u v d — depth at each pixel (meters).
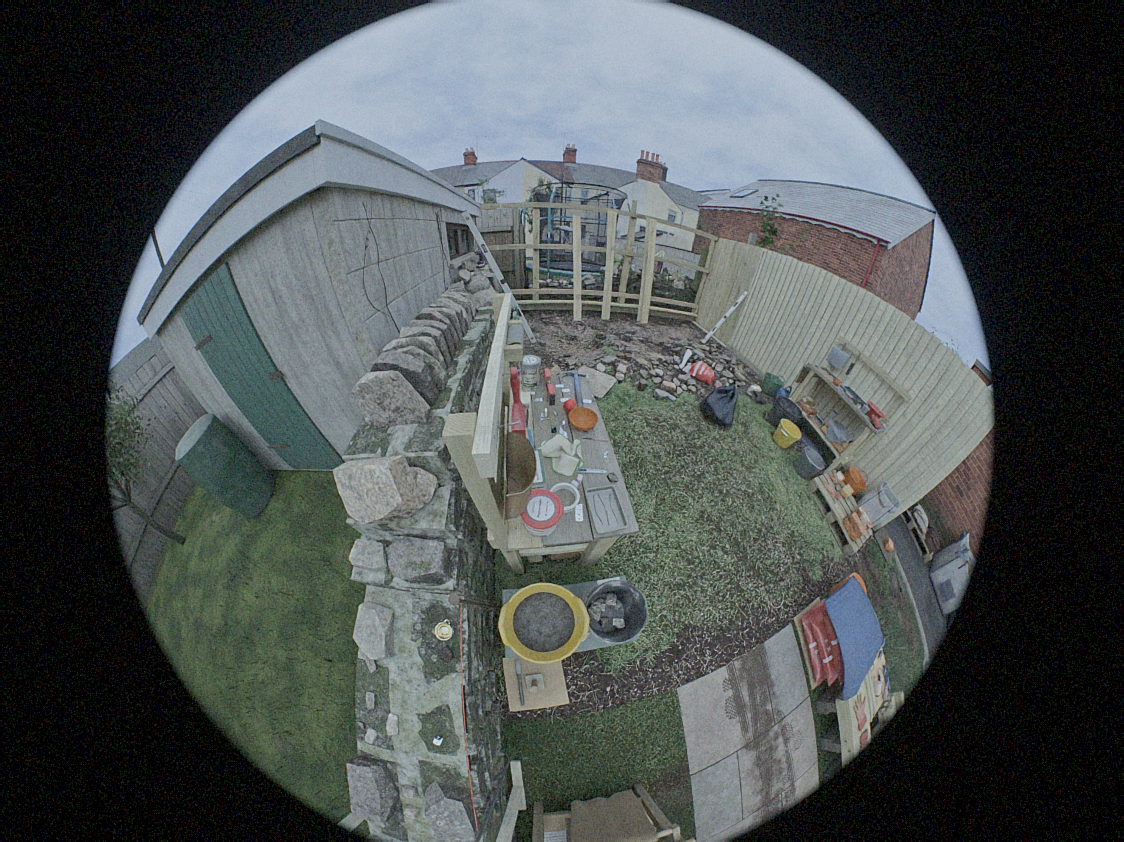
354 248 0.608
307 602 0.793
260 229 0.313
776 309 2.242
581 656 0.839
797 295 1.836
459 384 0.931
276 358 0.745
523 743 0.515
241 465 0.921
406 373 0.705
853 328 1.187
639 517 1.375
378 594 0.633
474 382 1.183
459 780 0.213
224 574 0.622
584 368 2.481
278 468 1.396
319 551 1.039
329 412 1.076
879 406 1.022
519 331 0.640
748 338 2.904
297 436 1.137
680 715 0.558
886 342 0.822
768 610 0.853
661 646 0.842
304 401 0.981
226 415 0.856
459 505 0.776
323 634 0.699
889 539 0.778
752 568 1.065
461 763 0.264
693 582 1.066
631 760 0.422
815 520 1.207
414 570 0.576
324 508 1.259
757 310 2.597
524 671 0.774
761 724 0.375
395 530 0.658
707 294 3.674
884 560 0.720
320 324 0.717
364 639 0.469
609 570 1.152
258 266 0.413
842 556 0.934
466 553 0.778
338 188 0.393
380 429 0.727
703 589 1.028
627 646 0.862
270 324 0.616
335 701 0.450
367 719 0.296
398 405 0.691
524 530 0.655
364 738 0.238
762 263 2.210
